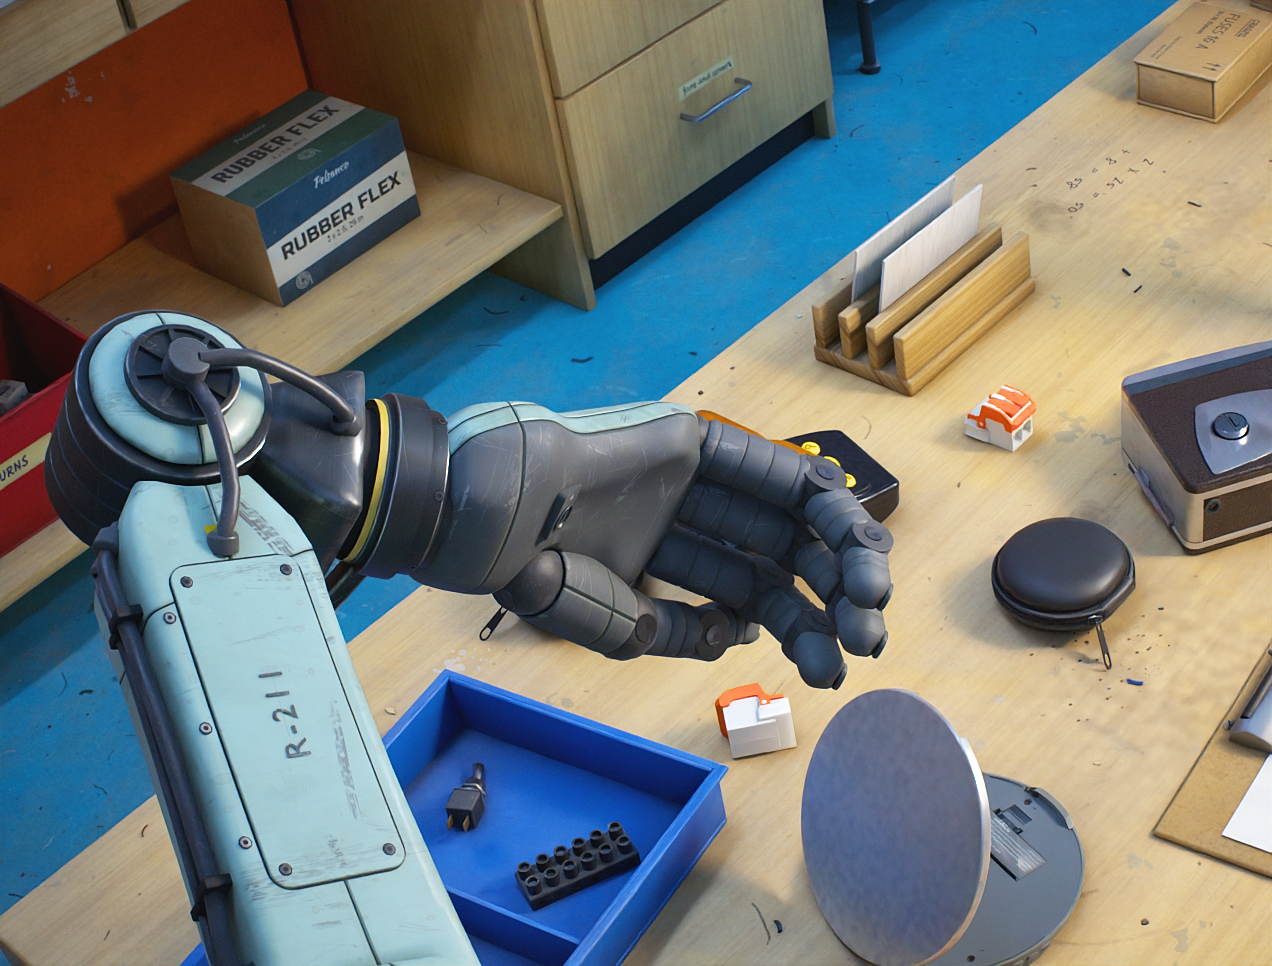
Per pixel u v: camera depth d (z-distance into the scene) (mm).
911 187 3081
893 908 927
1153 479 1161
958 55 3390
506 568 743
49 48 2119
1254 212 1398
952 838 897
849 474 1195
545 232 2909
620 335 2888
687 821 991
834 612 801
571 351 2876
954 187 1479
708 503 806
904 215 1301
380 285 2749
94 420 659
